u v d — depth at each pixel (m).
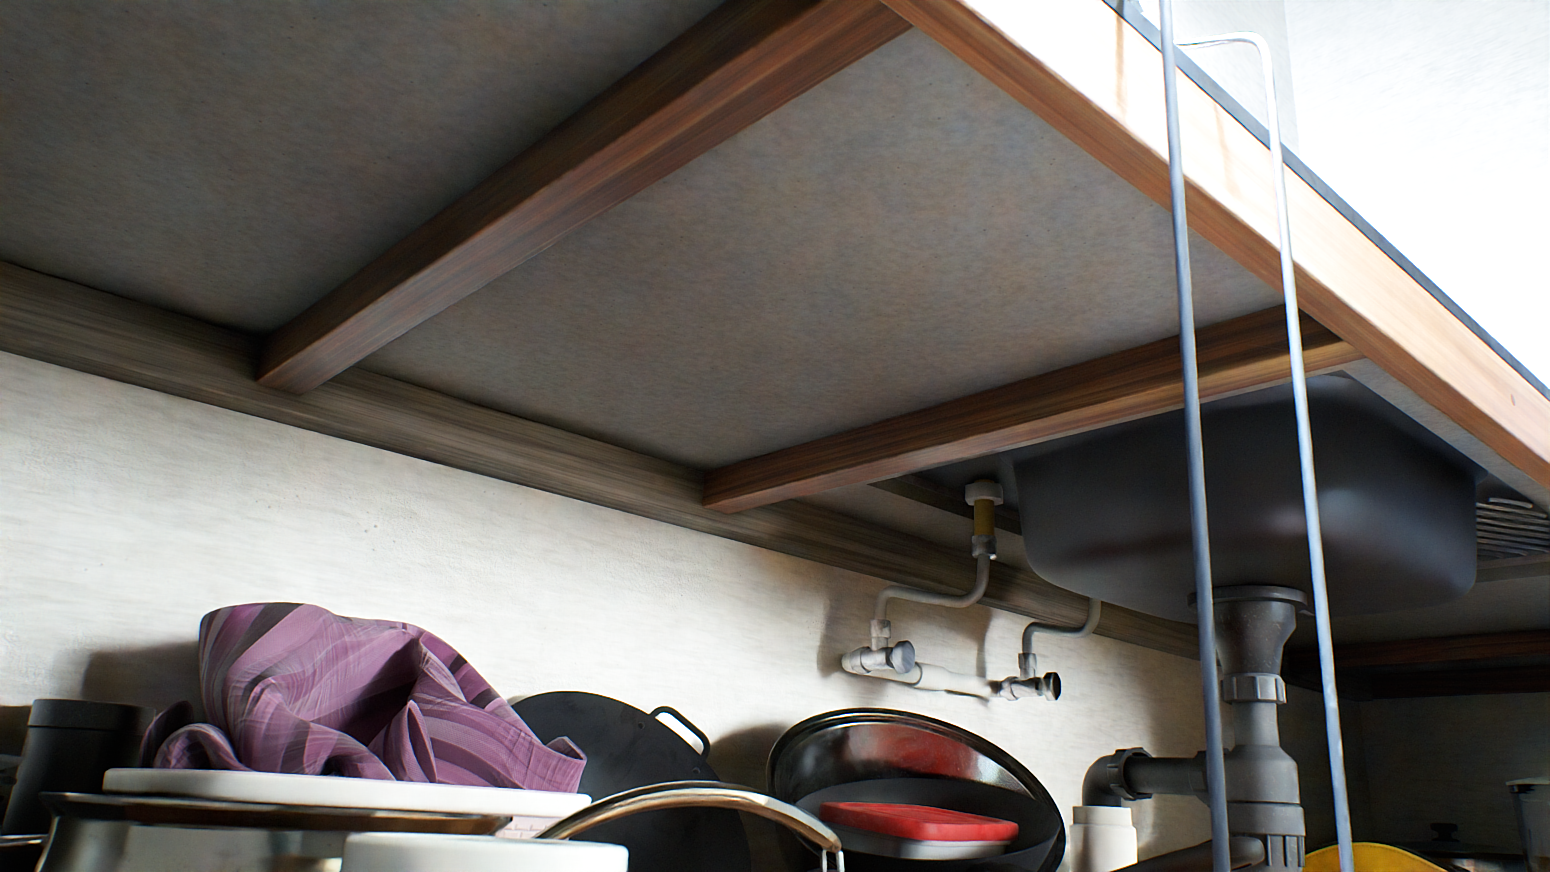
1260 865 0.966
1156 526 0.946
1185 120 0.519
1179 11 2.253
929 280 0.710
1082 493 1.002
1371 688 2.133
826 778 1.086
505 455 0.973
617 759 1.010
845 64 0.457
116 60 0.537
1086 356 0.809
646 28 0.497
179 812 0.391
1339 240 0.627
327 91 0.553
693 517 1.100
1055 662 1.519
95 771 0.693
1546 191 2.158
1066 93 0.455
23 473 0.761
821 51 0.450
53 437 0.777
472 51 0.518
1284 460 0.886
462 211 0.629
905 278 0.709
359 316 0.716
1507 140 2.235
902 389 0.887
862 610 1.285
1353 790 2.070
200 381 0.816
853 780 1.102
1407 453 0.949
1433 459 0.988
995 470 1.156
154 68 0.542
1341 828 0.412
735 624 1.154
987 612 1.440
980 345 0.800
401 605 0.920
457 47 0.516
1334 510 0.877
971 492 1.178
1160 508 0.945
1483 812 1.973
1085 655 1.570
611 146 0.521
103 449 0.796
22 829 0.673
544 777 0.673
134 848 0.393
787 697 1.182
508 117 0.566
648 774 1.013
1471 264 2.225
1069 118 0.470
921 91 0.529
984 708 1.398
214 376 0.823
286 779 0.568
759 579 1.189
